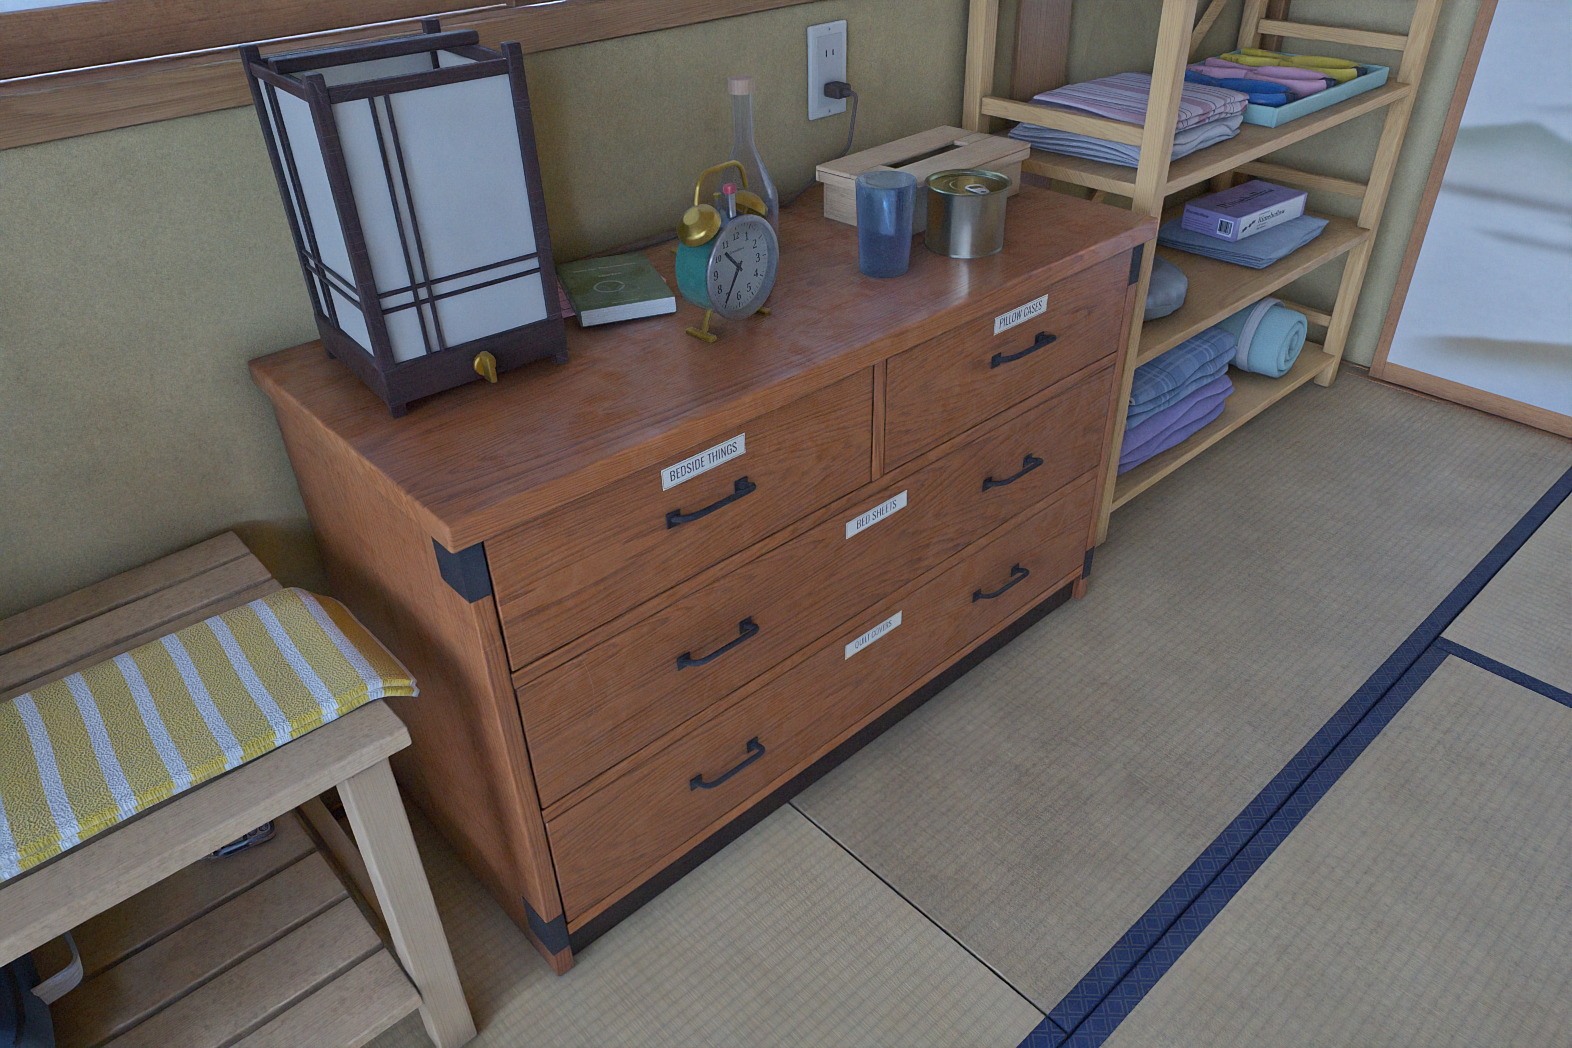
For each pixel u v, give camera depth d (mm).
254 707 968
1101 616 1794
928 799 1482
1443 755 1522
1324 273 2492
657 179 1447
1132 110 1674
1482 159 2139
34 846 843
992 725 1594
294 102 950
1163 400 1950
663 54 1377
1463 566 1878
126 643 1064
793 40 1507
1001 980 1256
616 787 1202
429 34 1019
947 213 1346
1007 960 1277
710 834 1365
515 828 1151
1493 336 2249
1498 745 1535
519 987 1265
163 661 1023
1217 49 2256
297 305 1195
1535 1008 1210
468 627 993
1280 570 1883
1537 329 2184
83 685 998
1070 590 1819
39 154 984
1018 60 1829
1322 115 1902
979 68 1731
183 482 1189
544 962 1291
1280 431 2278
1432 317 2322
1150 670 1682
